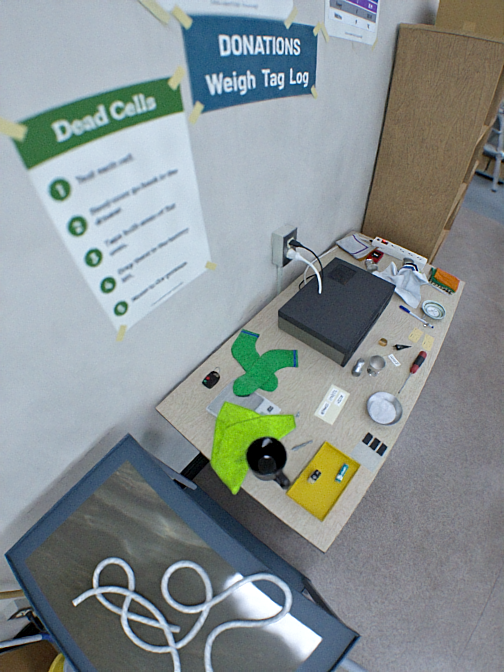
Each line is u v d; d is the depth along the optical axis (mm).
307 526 581
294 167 706
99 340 527
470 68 593
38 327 405
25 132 243
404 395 761
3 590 577
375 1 491
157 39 279
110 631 395
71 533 512
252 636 398
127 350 604
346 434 708
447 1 568
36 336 409
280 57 442
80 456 637
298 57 471
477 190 3425
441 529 1099
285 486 562
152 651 377
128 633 386
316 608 425
